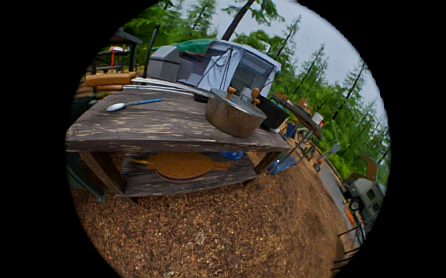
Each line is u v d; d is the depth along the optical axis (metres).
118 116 0.137
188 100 0.366
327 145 7.010
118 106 0.152
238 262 0.324
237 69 4.064
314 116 0.546
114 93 0.180
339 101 5.788
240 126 0.258
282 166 1.014
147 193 0.288
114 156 0.399
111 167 0.169
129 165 0.312
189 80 2.545
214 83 2.583
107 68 0.503
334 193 1.798
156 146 0.166
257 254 0.381
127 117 0.151
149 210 0.351
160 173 0.346
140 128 0.152
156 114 0.206
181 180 0.386
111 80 0.084
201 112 0.318
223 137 0.258
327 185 1.878
